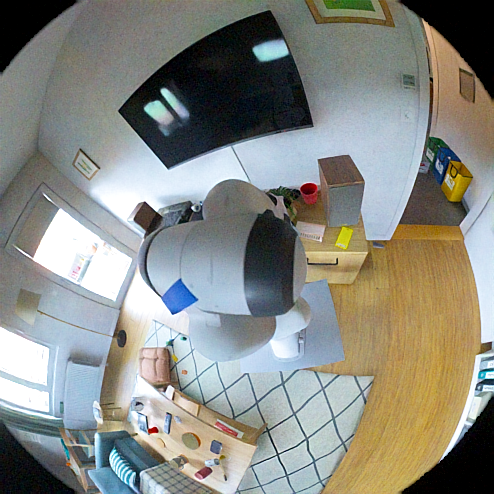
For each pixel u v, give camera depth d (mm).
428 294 750
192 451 540
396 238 1094
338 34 209
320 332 624
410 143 465
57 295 1347
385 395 580
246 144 844
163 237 183
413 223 1051
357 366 814
